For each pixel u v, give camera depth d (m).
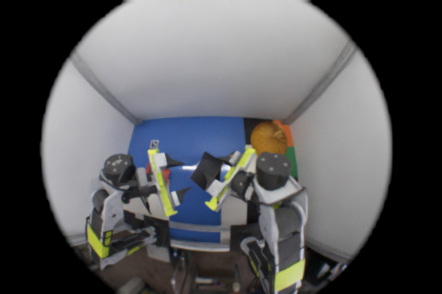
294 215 0.121
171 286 0.782
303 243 0.101
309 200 0.455
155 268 0.939
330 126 0.337
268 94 0.501
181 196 0.258
